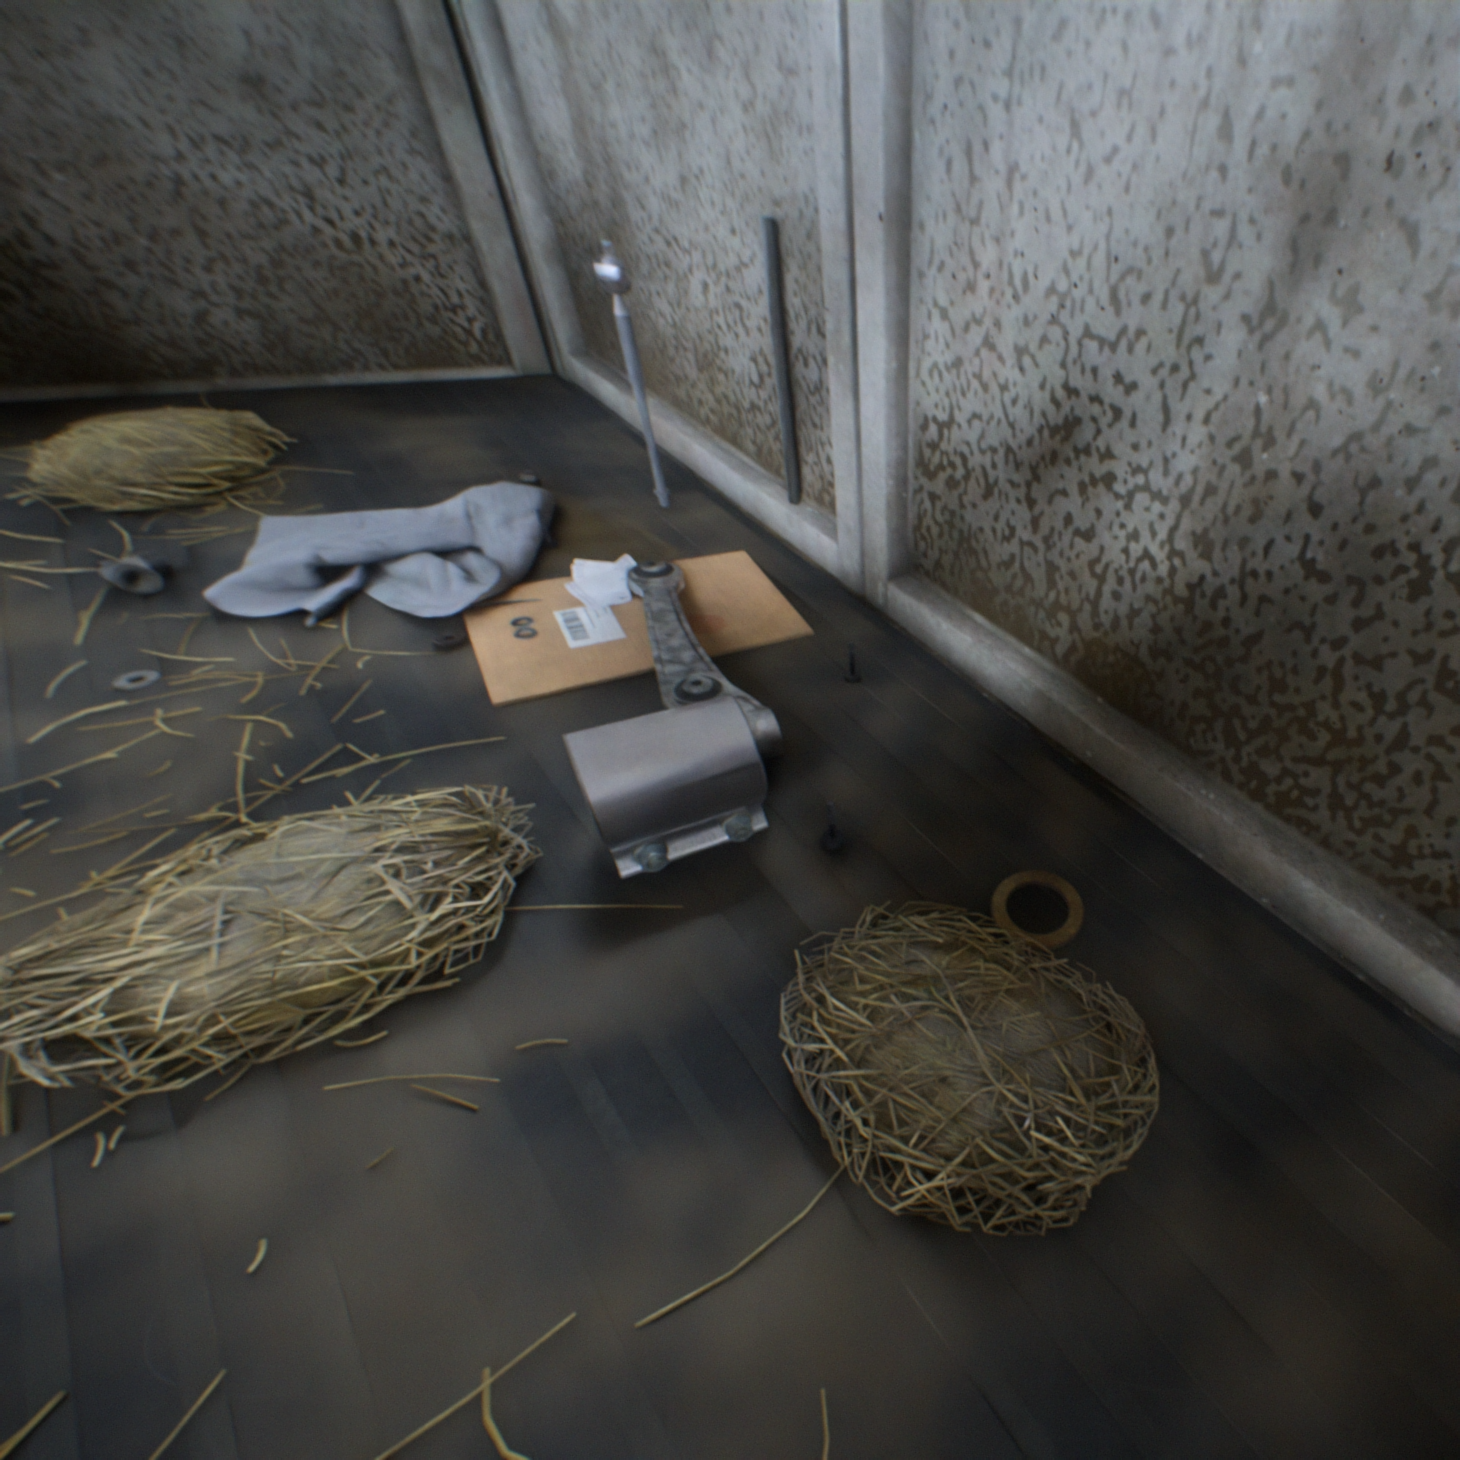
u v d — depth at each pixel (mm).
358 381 1157
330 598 676
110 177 900
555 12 878
